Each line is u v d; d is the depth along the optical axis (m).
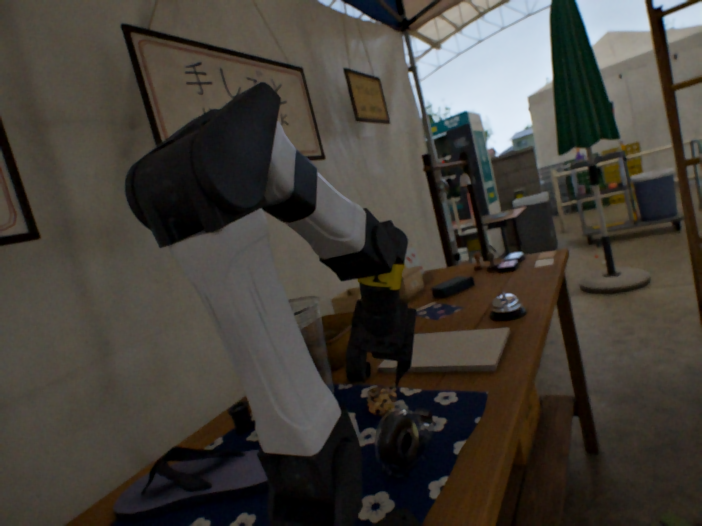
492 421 0.551
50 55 0.776
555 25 2.875
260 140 0.308
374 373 0.820
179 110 0.922
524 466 1.218
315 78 1.522
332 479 0.334
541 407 1.480
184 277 0.971
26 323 0.707
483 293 1.160
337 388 0.796
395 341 0.583
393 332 0.592
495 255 4.859
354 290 1.217
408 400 0.671
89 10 0.855
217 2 1.184
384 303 0.538
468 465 0.480
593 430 1.446
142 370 0.853
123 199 0.934
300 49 1.465
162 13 1.021
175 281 0.937
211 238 0.280
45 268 0.741
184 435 0.903
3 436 0.649
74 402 0.752
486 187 4.915
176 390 0.905
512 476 1.189
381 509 0.449
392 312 0.559
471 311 1.032
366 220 0.478
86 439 0.757
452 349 0.798
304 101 1.327
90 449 0.758
